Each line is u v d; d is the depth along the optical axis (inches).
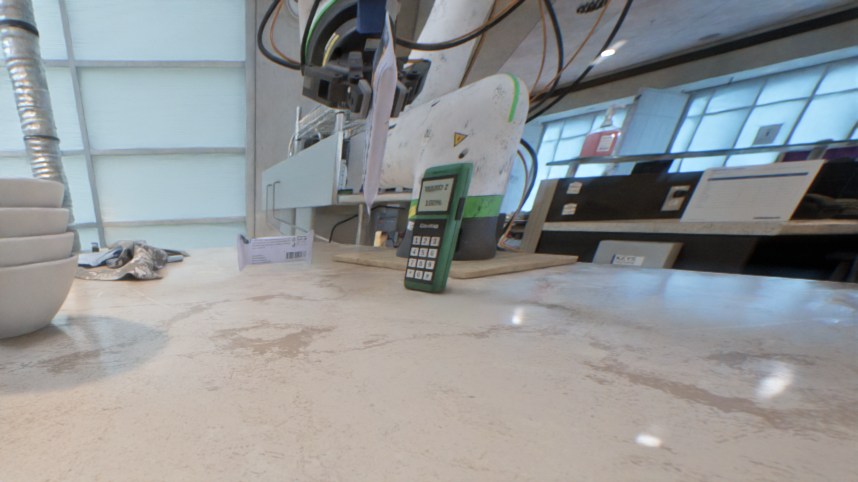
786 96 233.75
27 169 122.59
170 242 138.42
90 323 13.20
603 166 318.67
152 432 6.31
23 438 6.28
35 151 100.21
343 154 122.09
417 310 13.27
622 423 6.06
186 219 135.40
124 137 122.17
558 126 341.96
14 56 91.03
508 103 18.91
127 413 6.96
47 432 6.43
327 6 16.72
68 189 108.56
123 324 12.91
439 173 14.35
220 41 114.41
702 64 242.98
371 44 14.64
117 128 120.82
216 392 7.66
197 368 8.91
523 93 18.92
